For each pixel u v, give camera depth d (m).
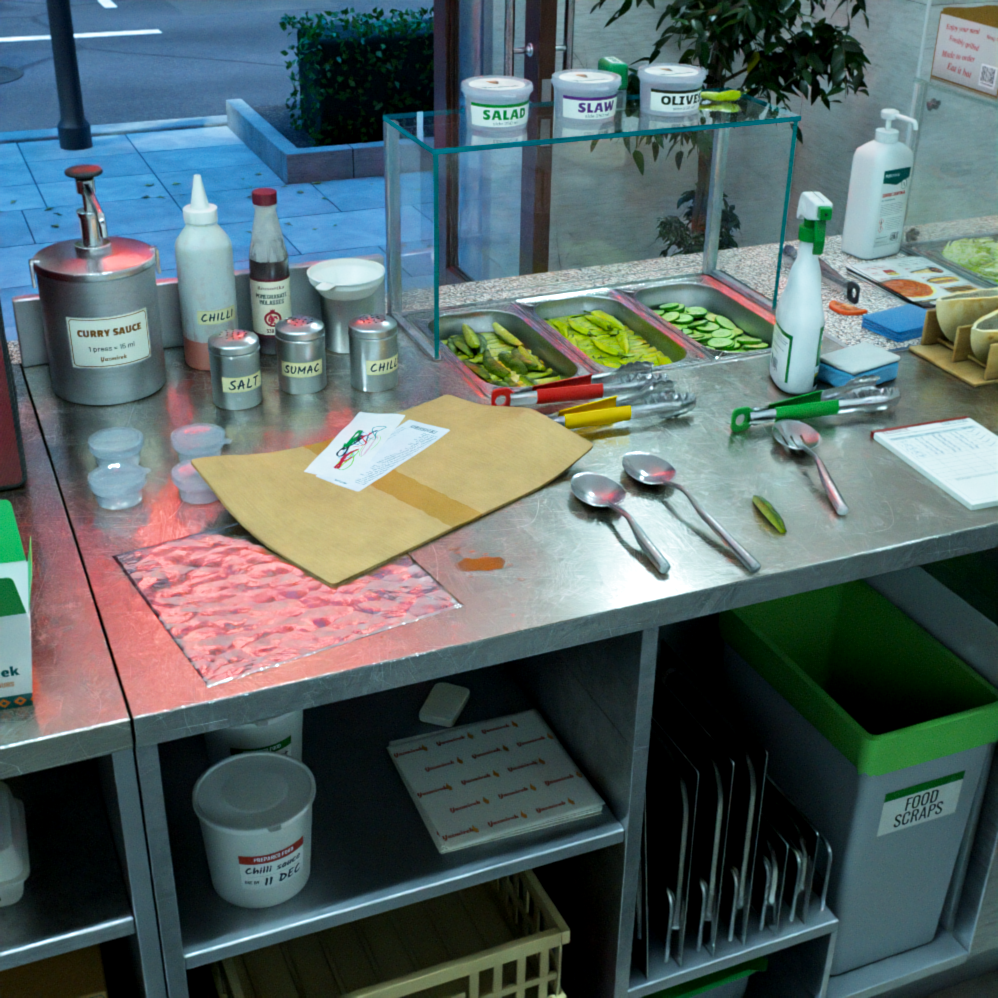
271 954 1.815
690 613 1.485
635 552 1.541
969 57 2.274
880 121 3.990
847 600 2.122
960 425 1.829
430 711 1.793
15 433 1.612
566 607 1.441
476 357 2.113
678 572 1.506
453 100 3.941
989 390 1.951
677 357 2.087
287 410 1.852
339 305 1.989
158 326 1.875
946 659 1.928
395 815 1.636
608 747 1.627
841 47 3.445
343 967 1.798
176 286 1.997
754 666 1.984
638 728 1.550
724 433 1.813
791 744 1.948
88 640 1.373
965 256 2.434
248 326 2.068
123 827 1.333
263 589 1.460
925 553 1.590
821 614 2.140
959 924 2.043
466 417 1.820
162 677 1.321
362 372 1.897
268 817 1.456
